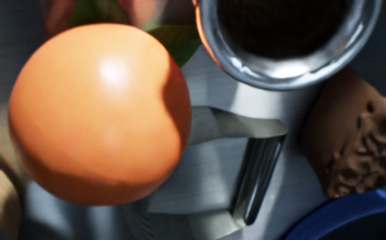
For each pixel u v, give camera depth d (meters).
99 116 0.164
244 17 0.215
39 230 0.336
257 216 0.341
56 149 0.166
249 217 0.333
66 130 0.163
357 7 0.162
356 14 0.163
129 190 0.182
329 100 0.282
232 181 0.337
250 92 0.287
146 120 0.172
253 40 0.192
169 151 0.186
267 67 0.173
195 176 0.326
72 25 0.233
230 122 0.278
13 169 0.293
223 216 0.347
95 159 0.167
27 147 0.172
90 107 0.164
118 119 0.166
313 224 0.366
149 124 0.173
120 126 0.167
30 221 0.328
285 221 0.382
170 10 0.242
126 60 0.174
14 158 0.287
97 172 0.169
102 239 0.355
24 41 0.237
